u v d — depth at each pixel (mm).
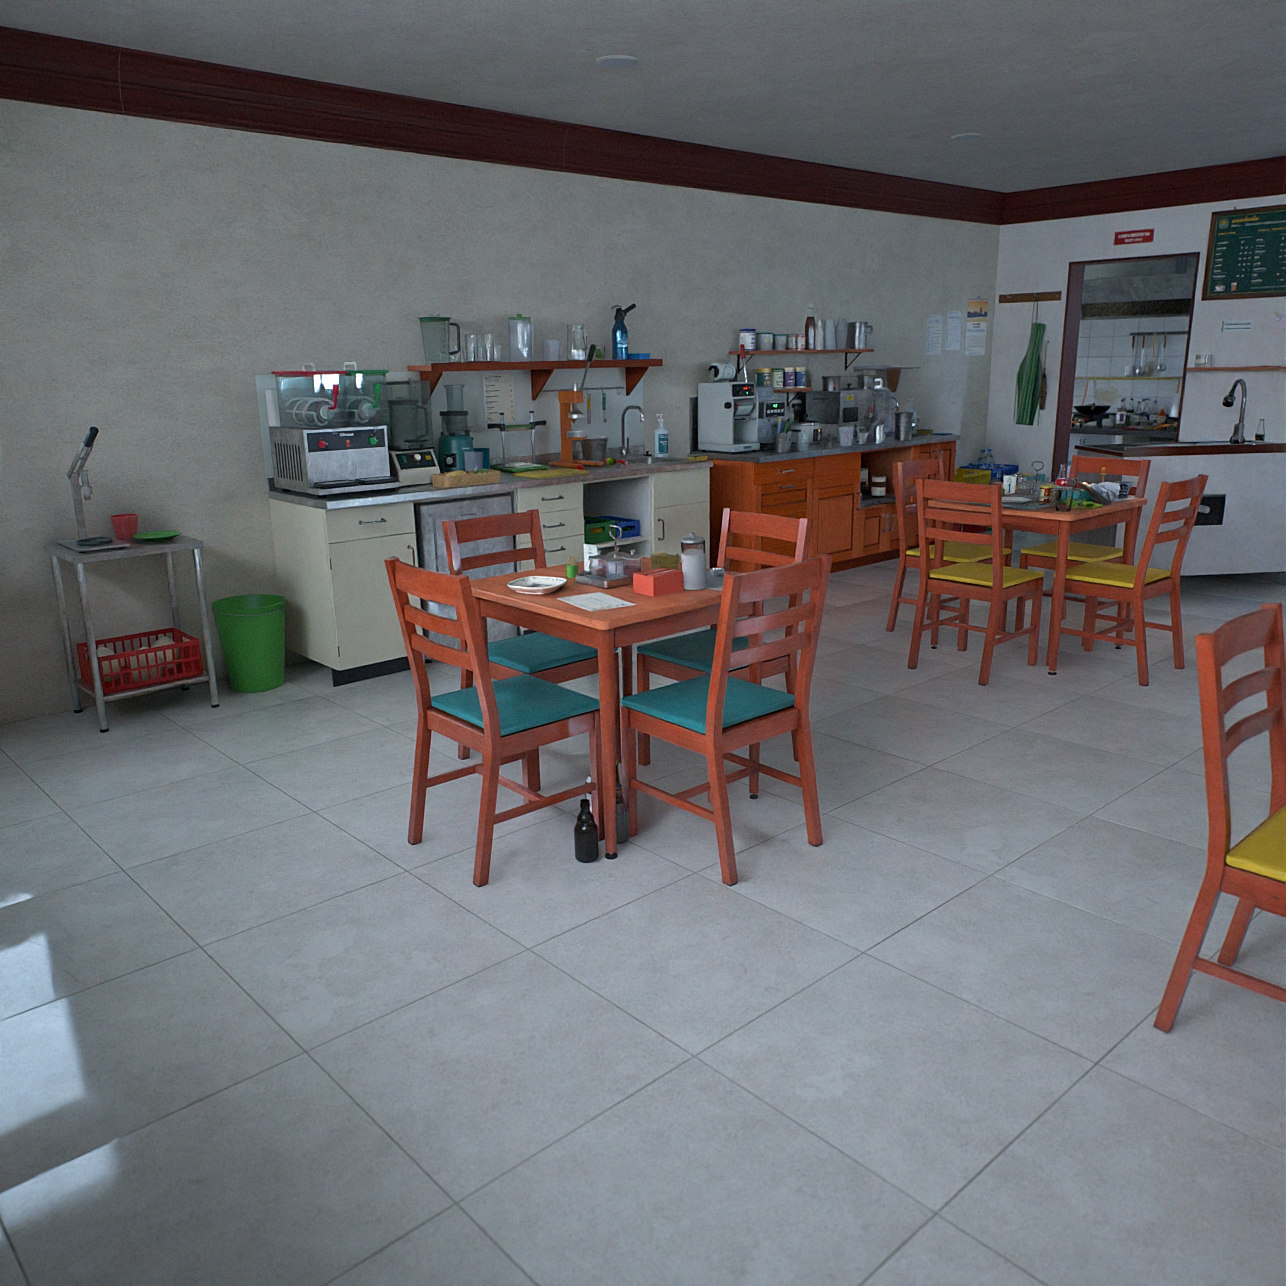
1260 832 2332
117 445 4652
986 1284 1765
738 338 7072
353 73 4750
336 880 3144
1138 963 2667
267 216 4905
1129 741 4158
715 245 6787
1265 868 2179
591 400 6338
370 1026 2458
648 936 2816
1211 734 2206
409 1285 1777
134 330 4617
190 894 3077
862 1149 2060
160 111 4524
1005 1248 1834
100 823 3558
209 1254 1847
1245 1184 1969
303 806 3665
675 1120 2143
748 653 2993
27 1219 1931
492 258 5725
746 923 2873
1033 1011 2479
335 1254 1841
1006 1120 2133
